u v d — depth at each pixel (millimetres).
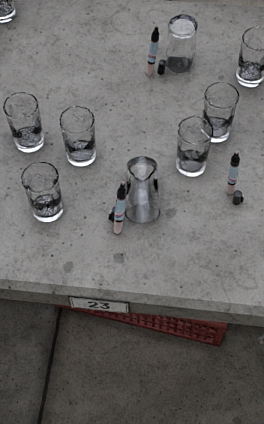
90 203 1049
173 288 967
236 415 1640
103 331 1760
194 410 1646
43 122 1140
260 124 1135
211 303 958
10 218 1035
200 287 968
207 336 1678
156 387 1678
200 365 1708
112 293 968
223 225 1025
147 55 1226
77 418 1637
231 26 1265
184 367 1705
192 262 990
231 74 1198
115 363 1712
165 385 1680
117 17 1281
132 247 1005
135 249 1003
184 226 1025
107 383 1684
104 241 1011
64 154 1102
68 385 1682
